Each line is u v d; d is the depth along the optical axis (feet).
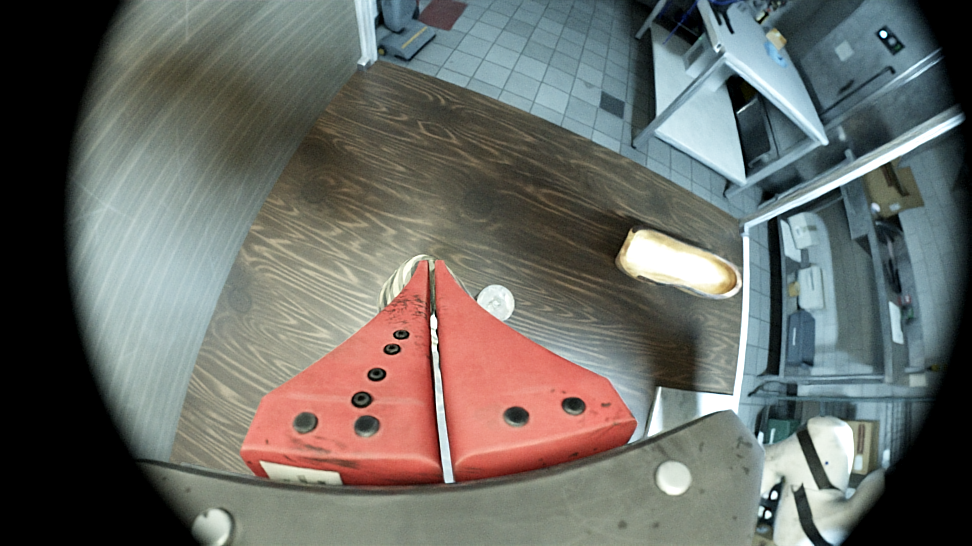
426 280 0.315
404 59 5.254
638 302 2.240
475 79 5.626
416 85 2.394
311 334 1.564
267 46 1.200
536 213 2.269
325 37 1.664
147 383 0.814
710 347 2.278
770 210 2.494
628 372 2.020
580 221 2.346
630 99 6.681
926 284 2.813
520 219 2.218
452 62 5.646
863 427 2.445
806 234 5.471
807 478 0.849
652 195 2.652
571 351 1.976
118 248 0.650
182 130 0.873
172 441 0.945
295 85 1.607
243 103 1.216
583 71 6.576
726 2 3.822
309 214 1.809
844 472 0.745
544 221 2.263
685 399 1.994
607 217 2.428
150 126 0.694
